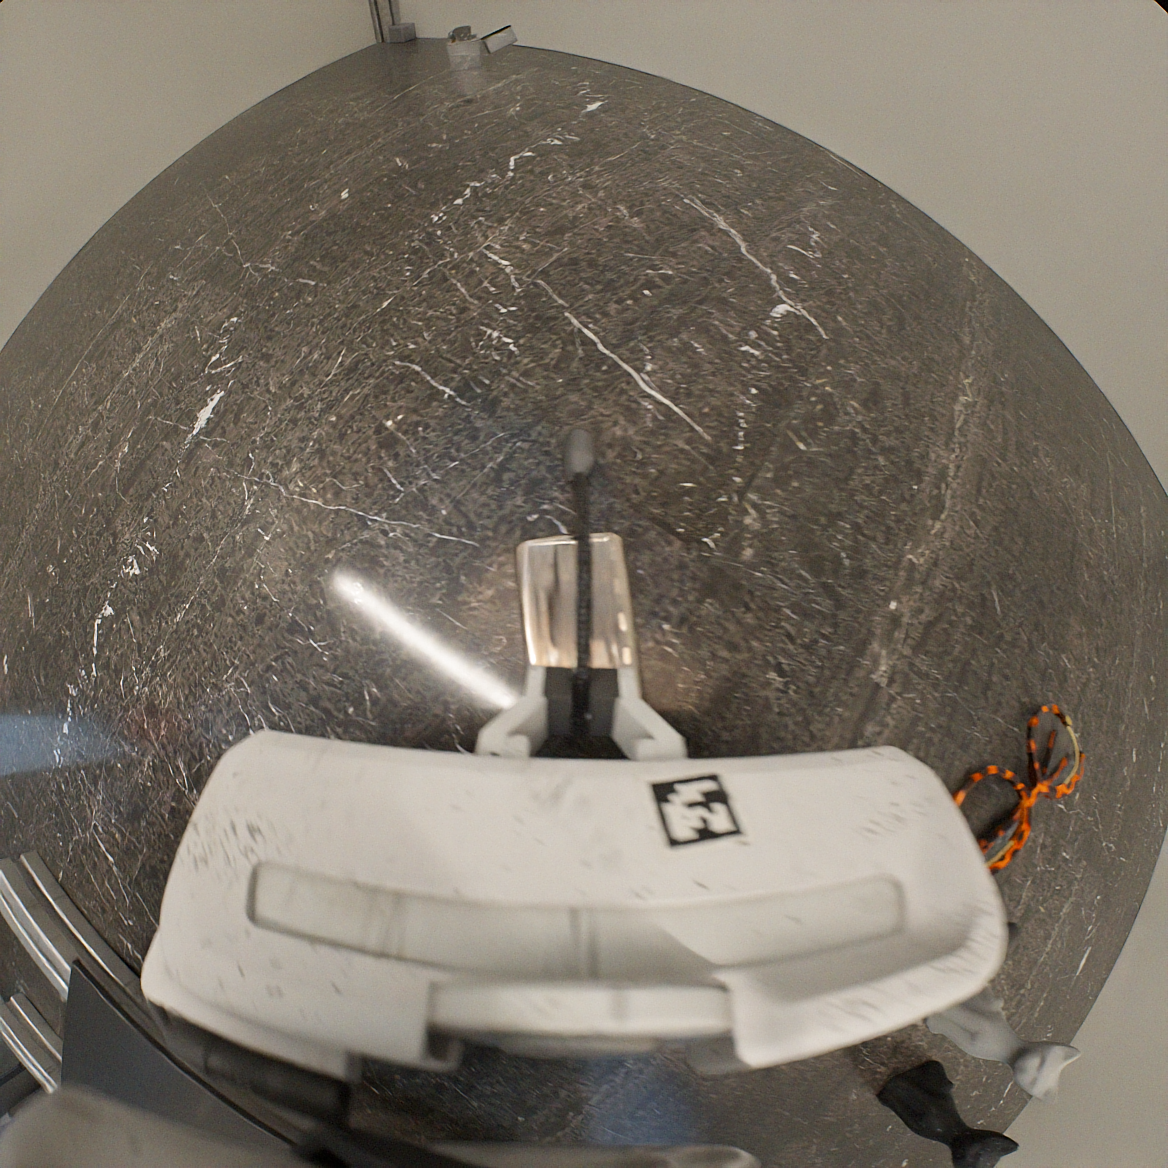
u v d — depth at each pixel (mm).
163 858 166
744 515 217
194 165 251
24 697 167
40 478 190
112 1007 105
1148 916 179
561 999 53
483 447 213
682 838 90
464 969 67
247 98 260
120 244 229
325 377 214
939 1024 165
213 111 240
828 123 272
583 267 237
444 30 302
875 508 225
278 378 213
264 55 223
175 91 180
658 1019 51
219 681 186
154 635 185
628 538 211
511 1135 153
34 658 172
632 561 209
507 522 208
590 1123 158
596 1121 159
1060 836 203
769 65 241
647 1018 51
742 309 241
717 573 212
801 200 273
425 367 219
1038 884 196
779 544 217
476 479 210
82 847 158
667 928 76
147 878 162
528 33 292
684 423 223
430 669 196
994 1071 165
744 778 104
